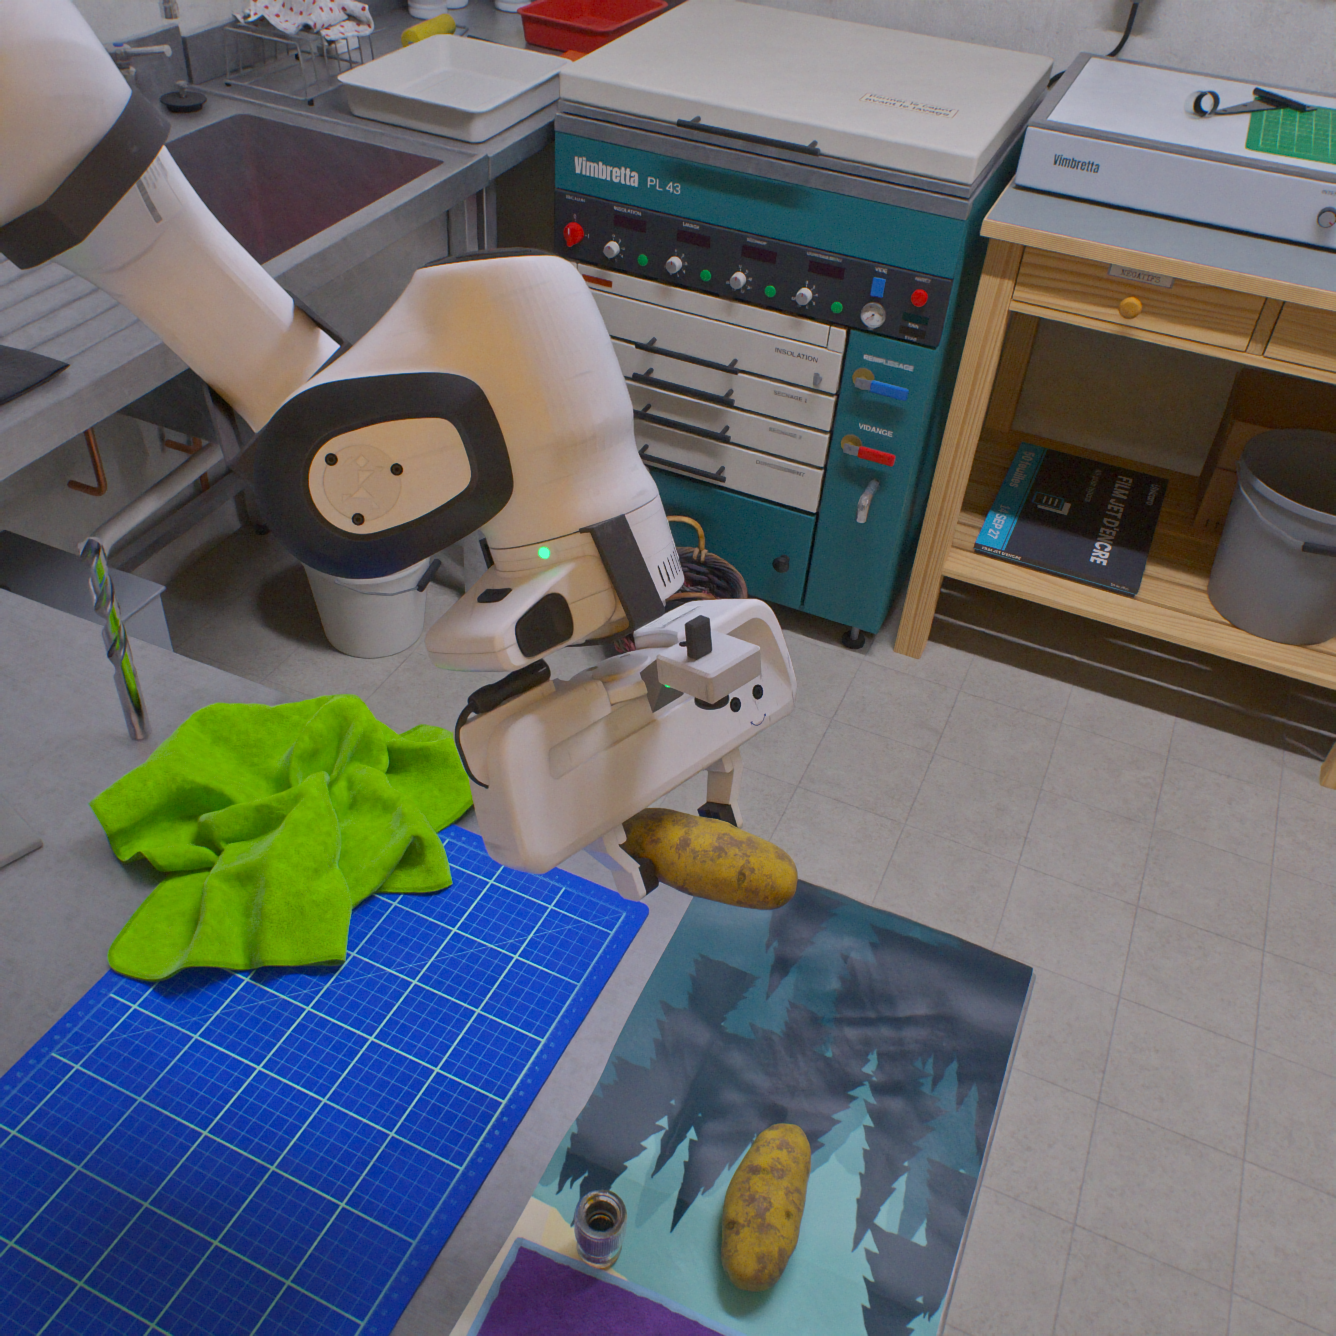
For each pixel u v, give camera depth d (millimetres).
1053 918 2132
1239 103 2212
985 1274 1676
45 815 981
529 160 3090
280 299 662
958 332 2322
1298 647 2360
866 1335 729
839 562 2492
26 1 516
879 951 929
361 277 1959
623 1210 731
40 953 887
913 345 2178
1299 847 2293
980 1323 1629
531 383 580
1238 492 2317
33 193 551
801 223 2135
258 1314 715
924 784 2351
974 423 2279
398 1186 775
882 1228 776
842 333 2216
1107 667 2645
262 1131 796
